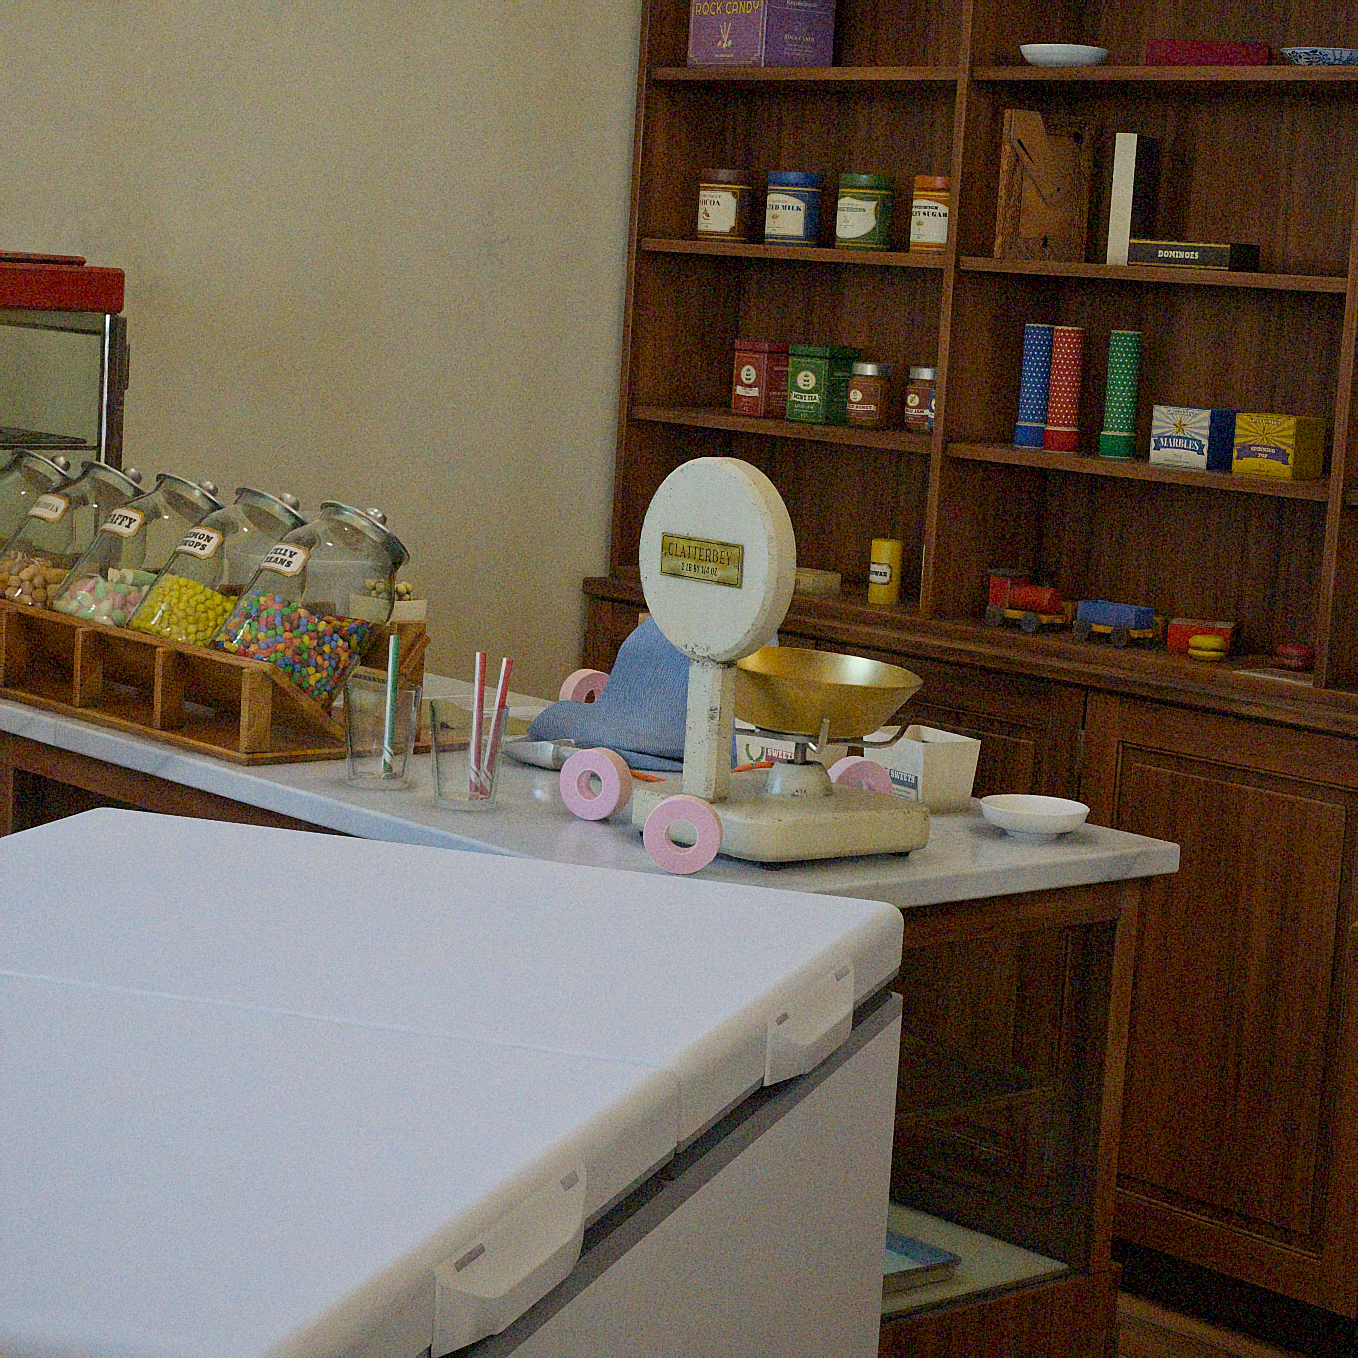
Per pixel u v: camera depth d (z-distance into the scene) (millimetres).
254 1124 1808
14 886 2405
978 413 4863
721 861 2940
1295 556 4635
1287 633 4652
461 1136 1809
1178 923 4460
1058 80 4633
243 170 4838
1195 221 4745
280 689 3325
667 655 3493
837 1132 2383
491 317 5191
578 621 5405
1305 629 4628
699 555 2923
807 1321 2351
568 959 2272
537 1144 1802
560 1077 1950
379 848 2639
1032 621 4764
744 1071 2124
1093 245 4895
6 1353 1469
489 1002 2130
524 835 3010
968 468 4865
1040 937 4652
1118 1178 4571
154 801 3424
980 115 4775
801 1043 2207
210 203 4807
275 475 4954
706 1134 2091
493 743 3145
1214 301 4725
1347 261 4544
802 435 5058
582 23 5231
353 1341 1507
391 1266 1576
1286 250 4623
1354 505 4296
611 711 3524
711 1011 2142
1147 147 4691
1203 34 4719
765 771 3155
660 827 2863
